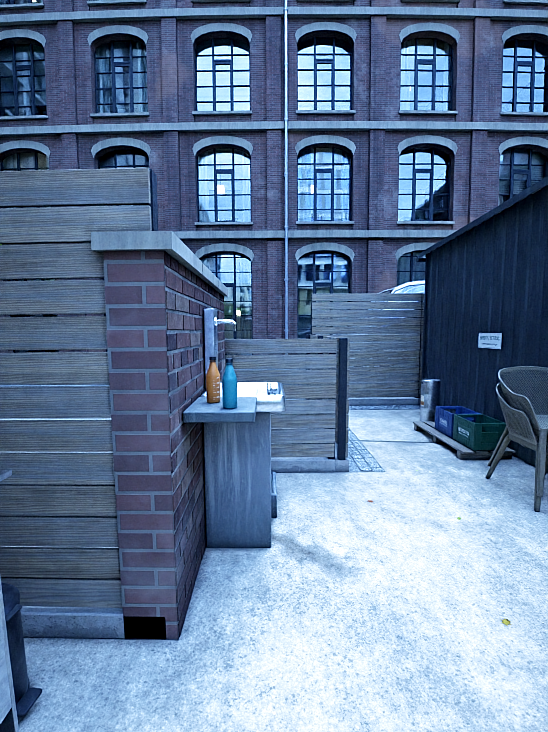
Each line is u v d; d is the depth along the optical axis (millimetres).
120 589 1482
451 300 4862
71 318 1369
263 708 1212
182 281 1607
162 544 1446
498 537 2213
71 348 1381
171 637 1489
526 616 1589
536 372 2967
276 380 3205
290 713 1194
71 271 1351
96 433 1413
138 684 1296
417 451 3817
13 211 1328
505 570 1904
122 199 1323
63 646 1455
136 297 1347
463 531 2288
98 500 1443
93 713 1191
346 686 1287
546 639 1464
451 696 1241
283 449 3270
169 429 1400
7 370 1391
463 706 1205
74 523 1453
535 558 1999
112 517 1458
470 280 4365
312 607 1670
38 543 1463
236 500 2105
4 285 1357
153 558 1453
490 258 3960
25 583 1482
